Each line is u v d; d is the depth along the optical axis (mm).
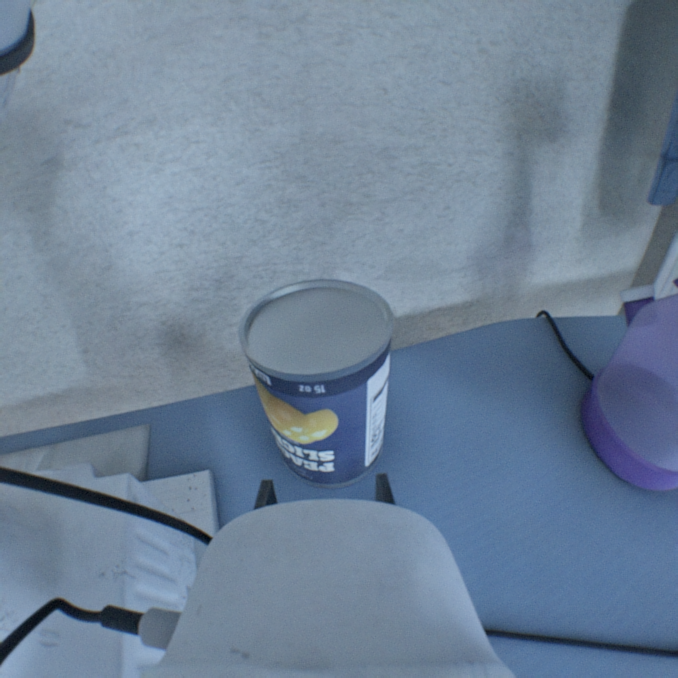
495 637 107
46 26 108
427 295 352
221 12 142
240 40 158
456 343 296
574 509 154
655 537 122
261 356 137
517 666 93
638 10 175
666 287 419
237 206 237
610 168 308
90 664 54
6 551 62
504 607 118
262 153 217
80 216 195
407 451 211
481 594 127
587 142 276
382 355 139
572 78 222
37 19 103
